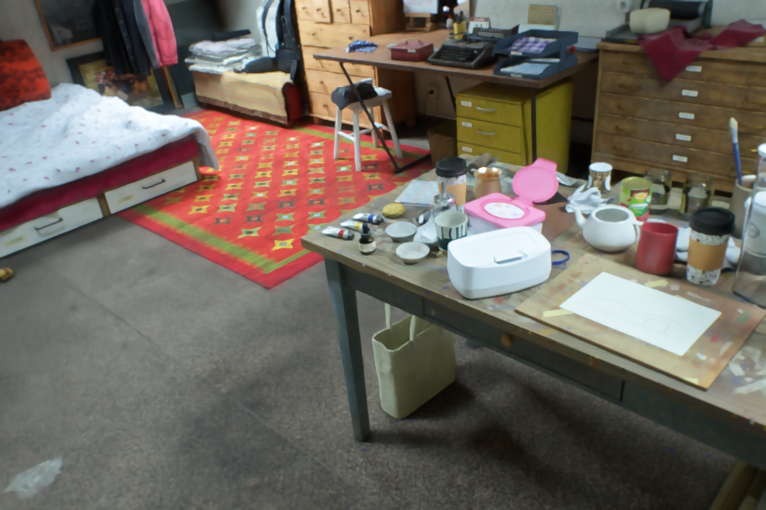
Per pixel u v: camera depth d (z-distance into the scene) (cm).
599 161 337.7
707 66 282.5
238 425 221.6
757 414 105.8
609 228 151.3
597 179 178.8
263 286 300.8
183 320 282.2
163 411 231.2
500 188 184.3
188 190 414.4
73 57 529.6
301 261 318.6
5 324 291.9
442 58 339.1
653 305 133.1
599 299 136.6
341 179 408.5
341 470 200.2
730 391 110.9
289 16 486.4
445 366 225.1
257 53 555.6
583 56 331.7
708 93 286.8
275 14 524.6
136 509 193.7
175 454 212.2
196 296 299.0
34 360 265.5
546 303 137.2
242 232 353.5
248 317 279.9
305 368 245.7
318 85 493.6
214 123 541.7
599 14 364.2
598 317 131.1
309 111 521.4
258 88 511.1
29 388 249.5
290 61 504.3
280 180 416.0
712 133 292.7
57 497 200.4
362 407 203.7
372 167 422.2
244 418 224.4
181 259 332.6
